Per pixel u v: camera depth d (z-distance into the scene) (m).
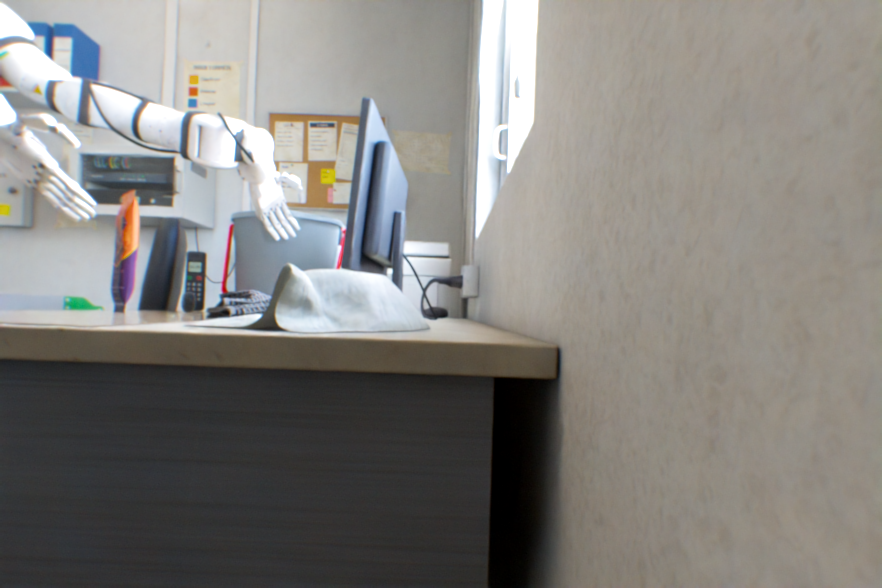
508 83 1.875
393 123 3.214
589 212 0.411
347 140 3.199
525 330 0.702
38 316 0.685
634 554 0.294
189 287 1.540
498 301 1.054
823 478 0.152
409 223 3.202
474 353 0.490
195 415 0.509
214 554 0.507
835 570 0.147
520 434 0.713
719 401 0.210
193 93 3.218
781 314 0.174
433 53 3.223
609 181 0.363
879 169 0.137
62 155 3.212
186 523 0.507
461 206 3.203
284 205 1.456
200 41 3.226
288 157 3.198
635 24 0.323
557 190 0.532
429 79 3.219
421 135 3.211
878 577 0.132
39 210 3.206
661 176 0.275
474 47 2.586
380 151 1.207
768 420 0.179
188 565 0.506
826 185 0.155
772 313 0.179
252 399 0.510
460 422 0.509
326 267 1.620
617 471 0.326
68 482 0.508
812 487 0.157
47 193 0.963
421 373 0.491
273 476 0.508
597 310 0.380
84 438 0.509
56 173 0.925
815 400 0.157
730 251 0.206
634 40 0.323
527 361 0.490
